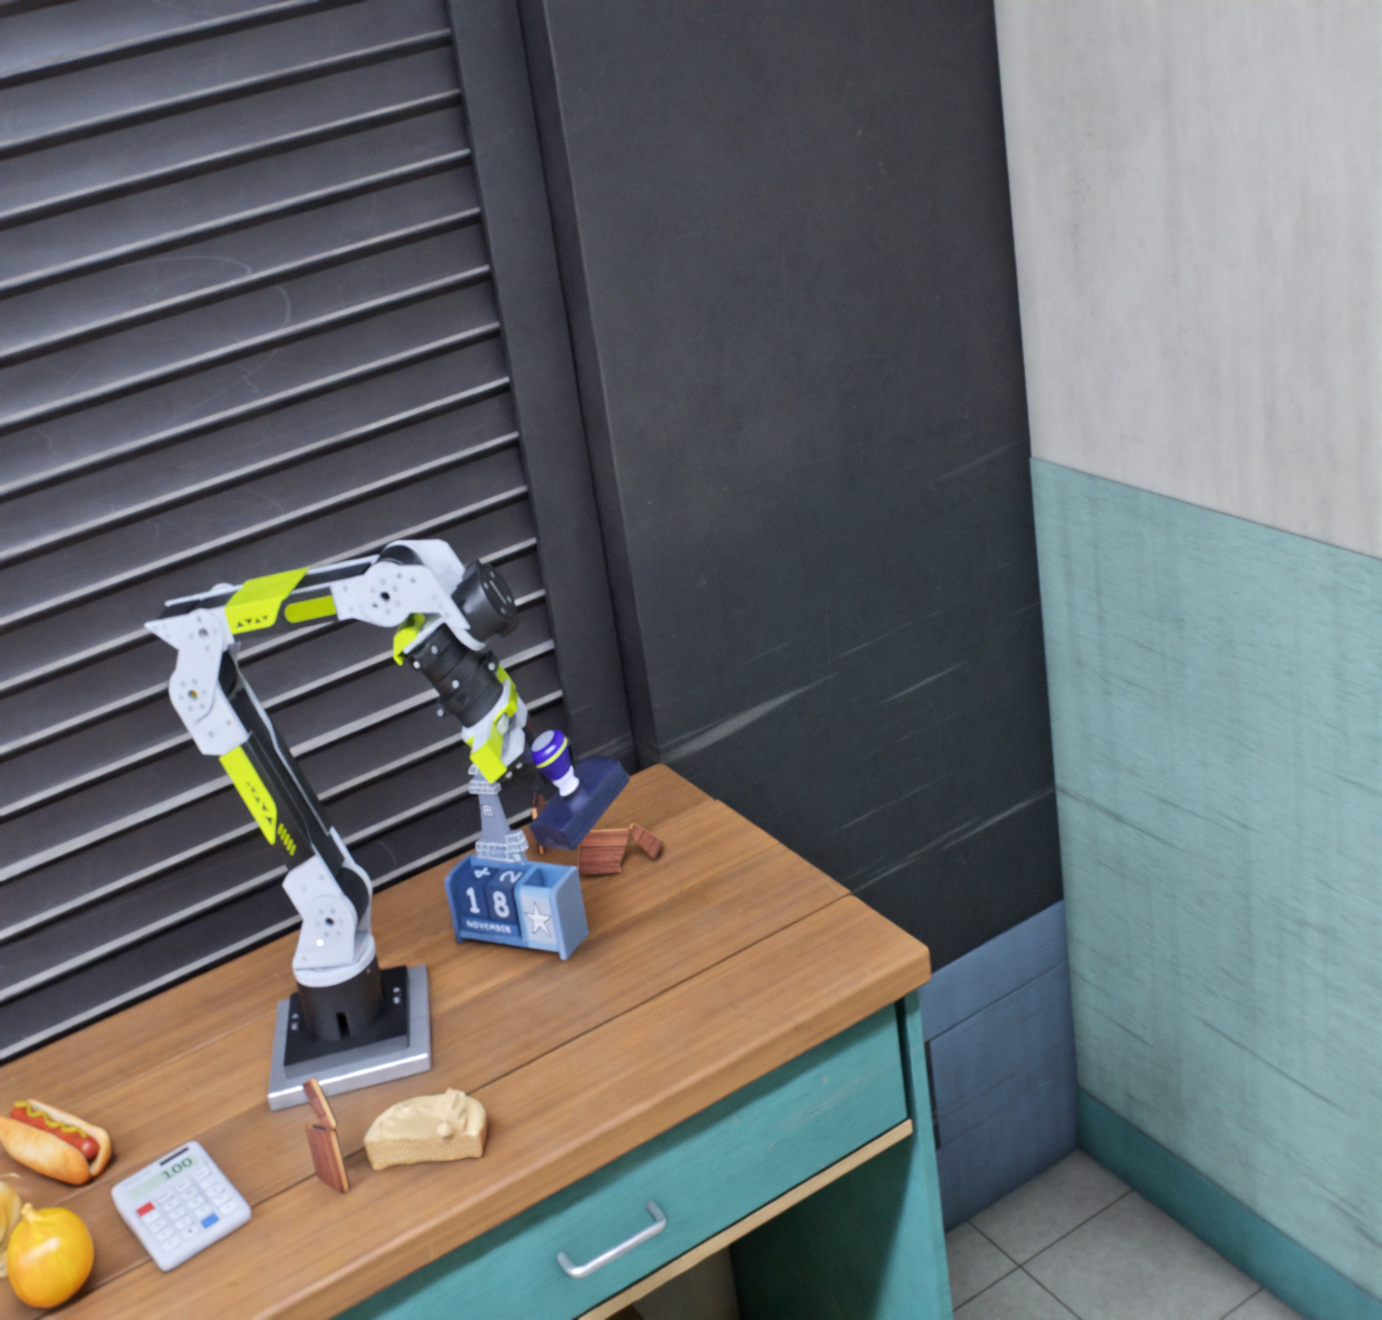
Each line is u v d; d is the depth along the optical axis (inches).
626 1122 71.84
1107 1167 121.62
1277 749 96.45
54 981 88.56
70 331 82.53
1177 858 106.57
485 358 93.82
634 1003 78.71
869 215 99.10
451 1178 70.20
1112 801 110.72
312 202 87.03
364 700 94.41
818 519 101.58
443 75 89.49
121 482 85.39
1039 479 108.48
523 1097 74.06
